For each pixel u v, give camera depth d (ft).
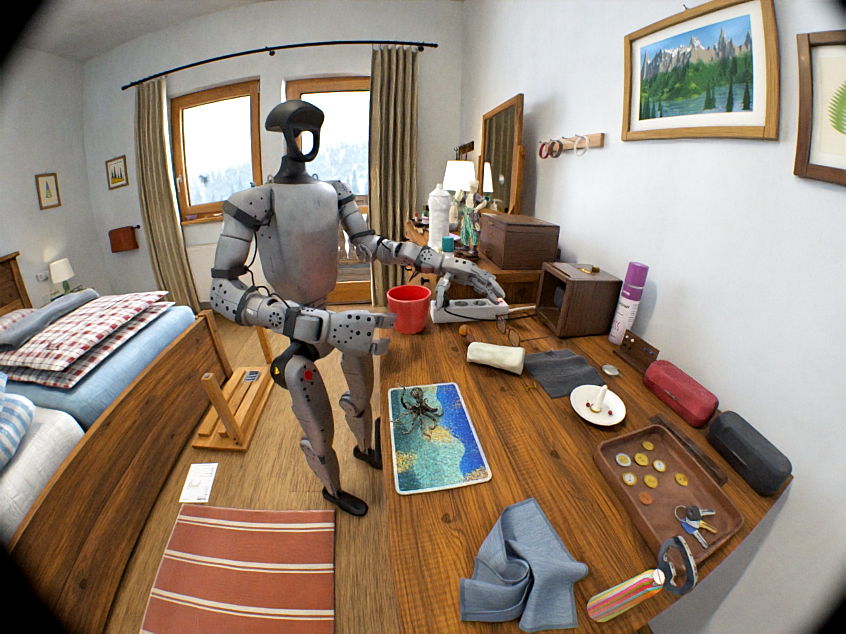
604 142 2.303
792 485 0.730
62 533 0.784
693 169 1.460
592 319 2.179
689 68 1.204
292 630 1.497
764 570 0.674
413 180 7.041
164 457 2.673
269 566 2.062
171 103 5.107
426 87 6.473
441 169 7.520
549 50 2.770
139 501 1.960
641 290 1.898
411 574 0.708
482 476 1.089
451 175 5.374
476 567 0.707
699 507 0.779
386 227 7.580
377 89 5.798
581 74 2.361
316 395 2.162
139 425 2.360
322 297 2.234
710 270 1.454
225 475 3.019
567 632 0.493
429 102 6.668
